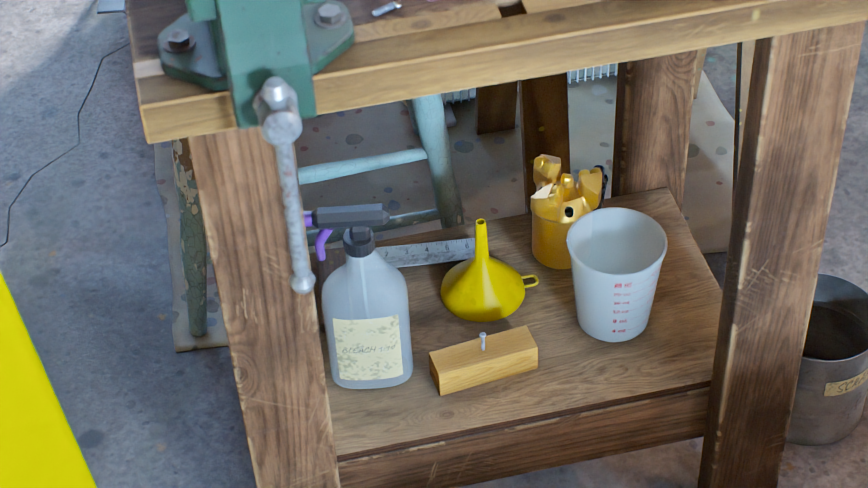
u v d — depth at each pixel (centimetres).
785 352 165.8
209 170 131.0
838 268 221.3
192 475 199.0
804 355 208.7
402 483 172.8
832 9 125.4
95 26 274.1
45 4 279.9
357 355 169.5
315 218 158.3
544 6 124.1
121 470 200.1
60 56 267.9
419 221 213.3
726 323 162.8
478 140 246.0
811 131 143.8
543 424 171.2
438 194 210.7
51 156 247.9
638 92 185.1
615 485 194.8
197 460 200.8
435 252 188.7
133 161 246.1
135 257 229.6
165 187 240.8
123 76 262.8
